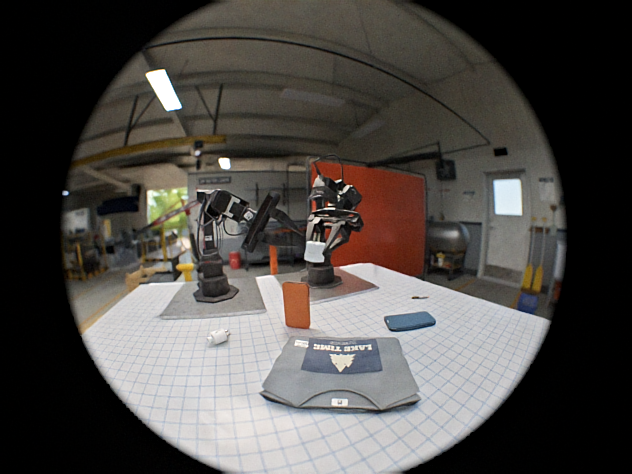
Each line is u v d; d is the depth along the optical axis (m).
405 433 0.170
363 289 0.813
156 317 0.507
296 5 1.447
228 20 1.570
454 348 0.354
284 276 1.035
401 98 4.251
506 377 0.188
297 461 0.142
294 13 1.629
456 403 0.194
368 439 0.175
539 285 1.536
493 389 0.180
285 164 9.094
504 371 0.206
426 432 0.158
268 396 0.260
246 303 0.686
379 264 2.209
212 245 0.737
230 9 1.320
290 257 4.729
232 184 4.550
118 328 0.368
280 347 0.451
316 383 0.304
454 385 0.239
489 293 2.121
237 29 1.837
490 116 2.138
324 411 0.247
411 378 0.271
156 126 4.395
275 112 5.333
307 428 0.209
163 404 0.191
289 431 0.201
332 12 1.600
